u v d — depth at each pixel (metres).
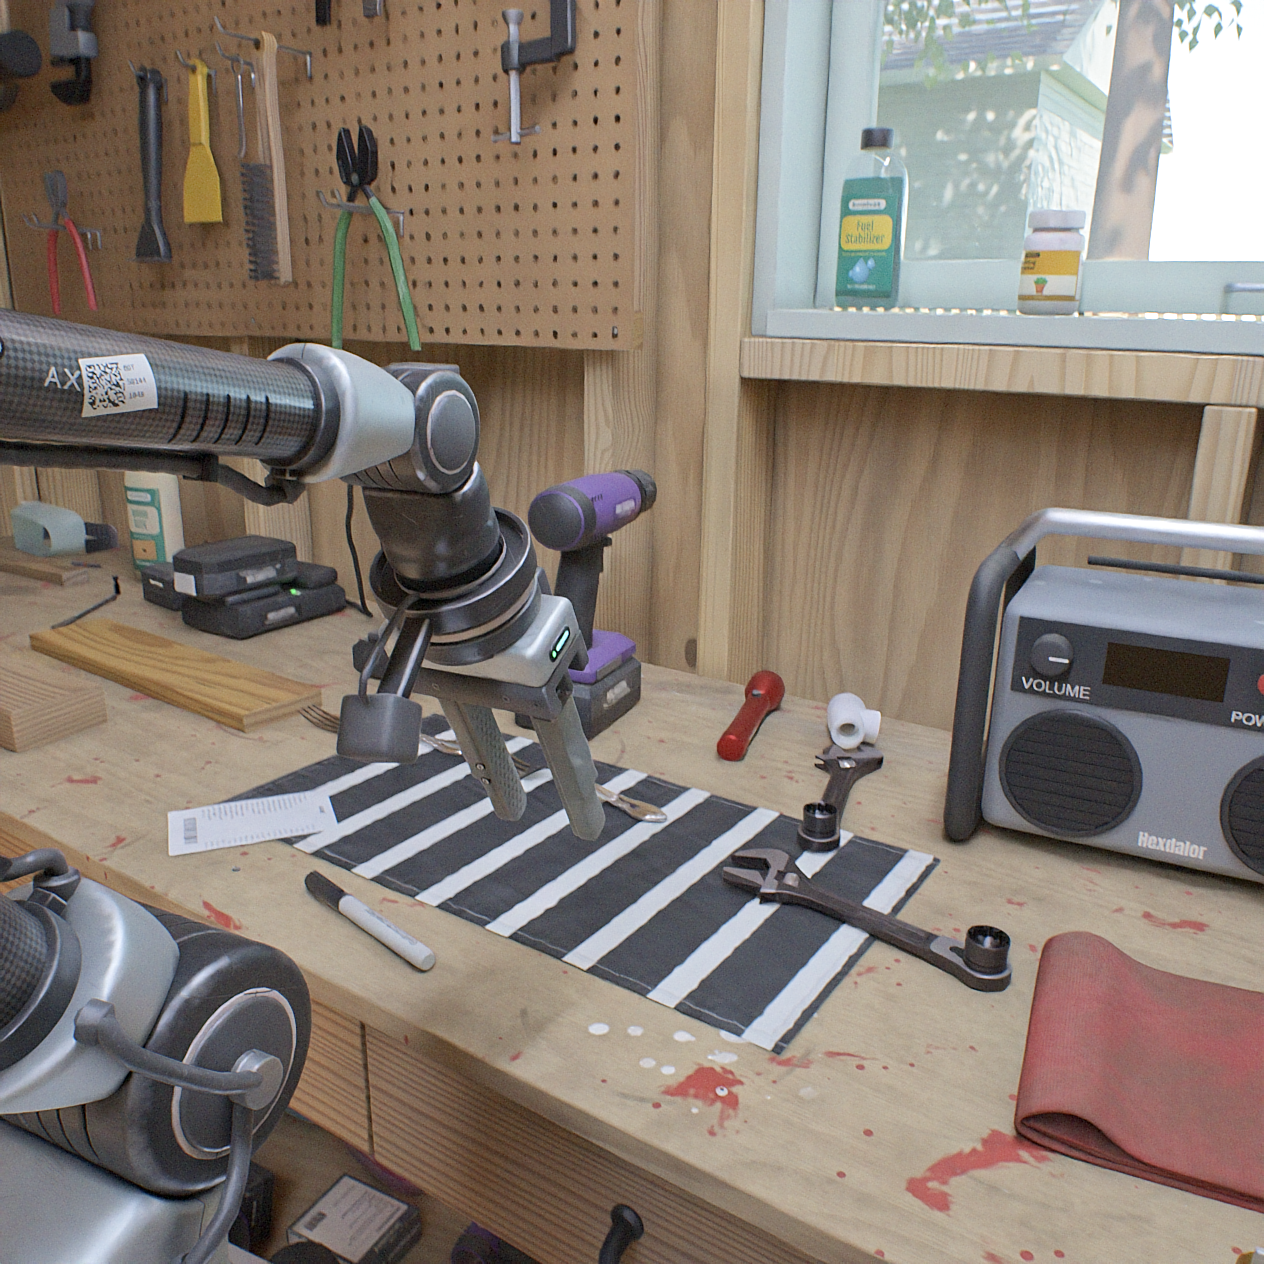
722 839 0.802
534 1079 0.553
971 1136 0.517
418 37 1.146
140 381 0.283
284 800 0.853
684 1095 0.543
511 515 0.465
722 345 1.059
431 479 0.395
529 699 0.468
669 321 1.186
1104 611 0.733
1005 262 0.993
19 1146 0.318
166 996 0.301
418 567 0.428
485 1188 0.643
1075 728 0.748
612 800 0.848
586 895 0.724
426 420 0.387
